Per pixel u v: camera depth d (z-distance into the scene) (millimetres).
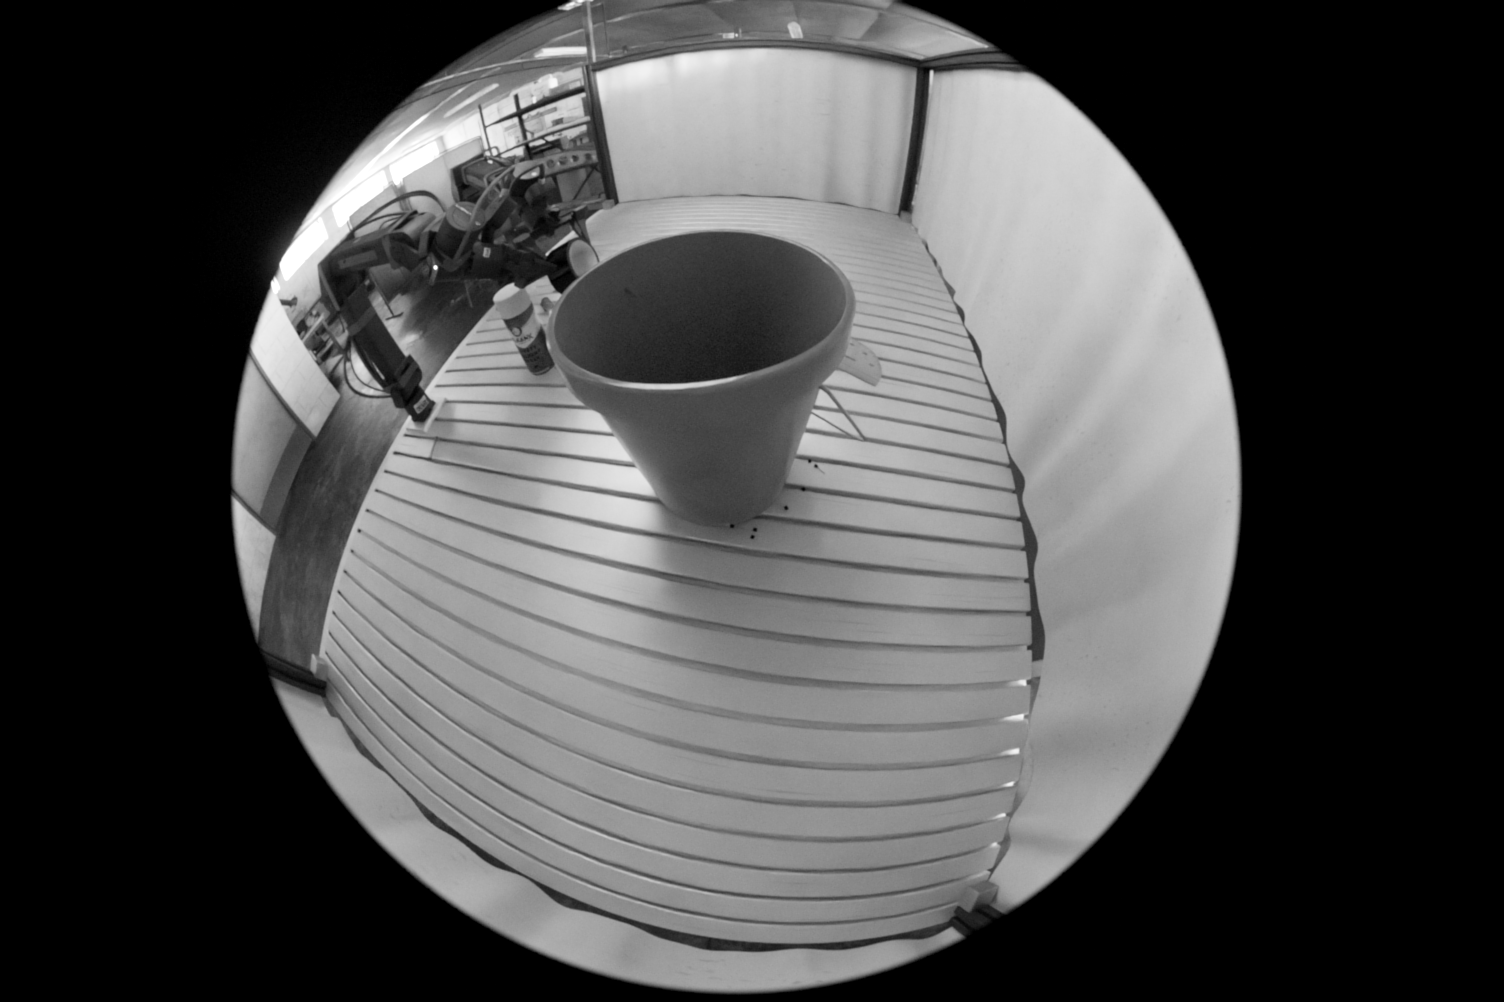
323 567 1275
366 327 373
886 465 507
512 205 343
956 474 496
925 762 313
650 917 201
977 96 351
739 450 298
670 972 106
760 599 421
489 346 719
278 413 1369
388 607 414
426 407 591
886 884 217
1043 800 206
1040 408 422
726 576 437
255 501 1089
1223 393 75
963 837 235
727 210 1057
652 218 1056
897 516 467
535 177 414
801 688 366
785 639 407
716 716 354
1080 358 319
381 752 266
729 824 285
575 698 361
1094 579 279
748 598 423
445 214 256
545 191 415
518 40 1215
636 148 996
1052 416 399
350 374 2425
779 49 585
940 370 612
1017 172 353
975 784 275
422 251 276
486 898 125
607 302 347
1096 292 257
